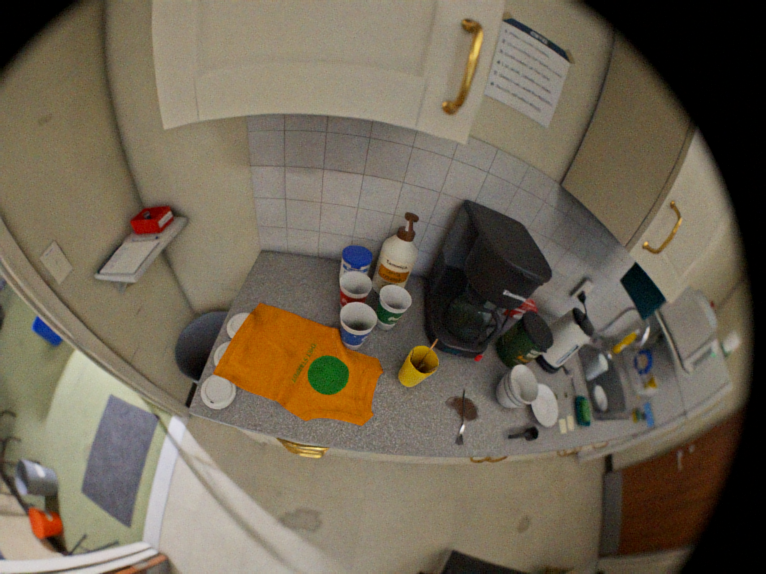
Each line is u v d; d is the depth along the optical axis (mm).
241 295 700
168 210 636
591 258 506
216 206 677
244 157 529
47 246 316
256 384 553
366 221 668
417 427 526
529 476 1188
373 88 175
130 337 769
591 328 478
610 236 399
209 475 1142
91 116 247
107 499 888
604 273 520
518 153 370
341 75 165
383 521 1081
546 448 486
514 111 280
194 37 97
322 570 899
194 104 191
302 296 713
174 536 888
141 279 777
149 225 607
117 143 406
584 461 1102
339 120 422
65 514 685
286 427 507
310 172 556
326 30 112
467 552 932
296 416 523
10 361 1152
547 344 503
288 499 1126
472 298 520
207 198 650
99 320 590
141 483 1023
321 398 549
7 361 1135
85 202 399
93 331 567
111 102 278
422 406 555
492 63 196
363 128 432
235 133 464
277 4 74
